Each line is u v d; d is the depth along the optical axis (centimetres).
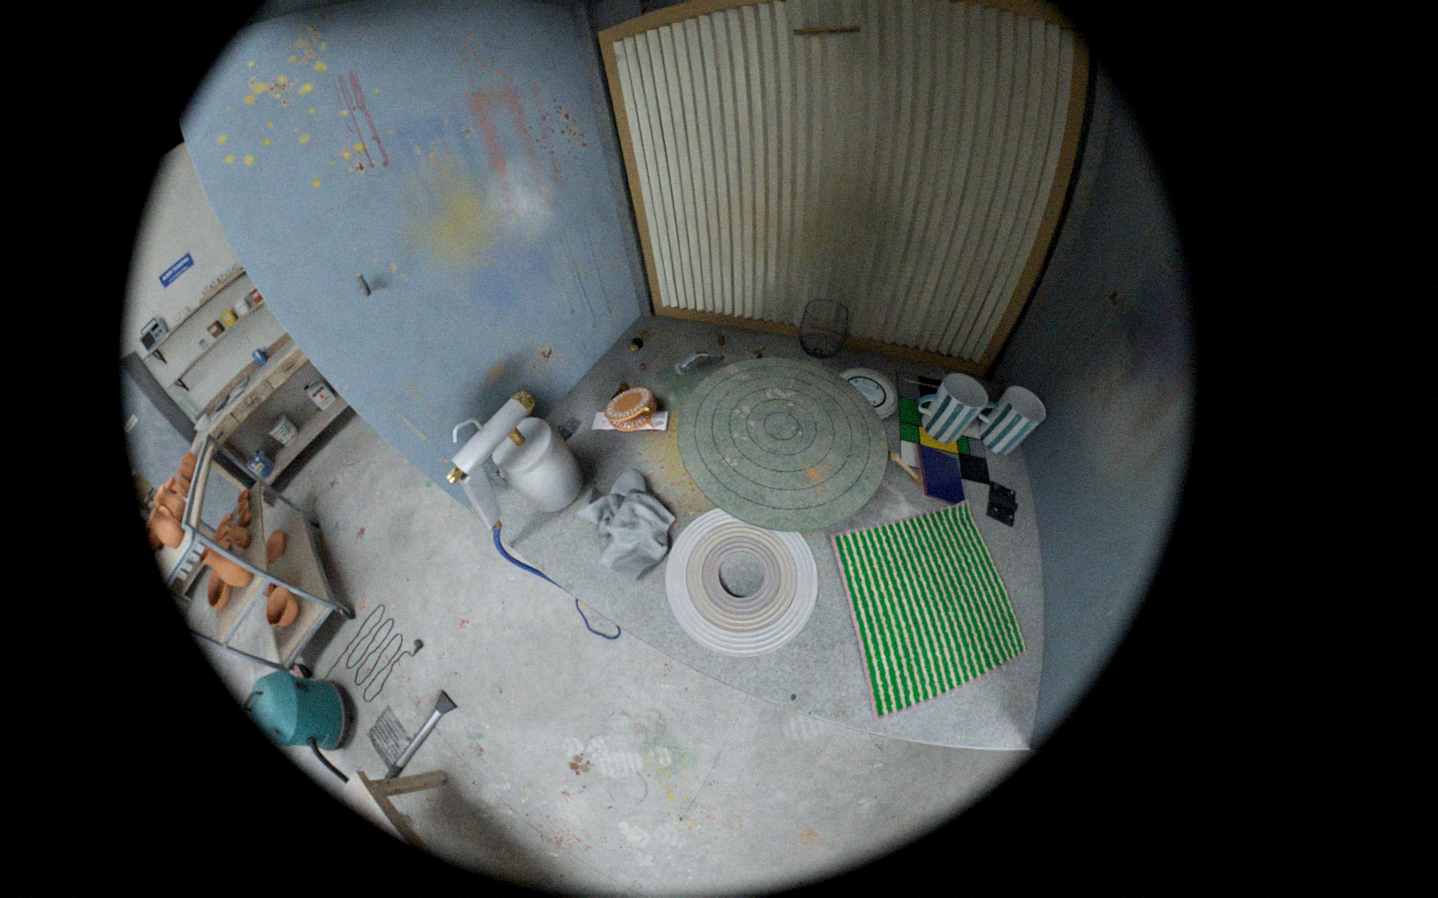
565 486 45.5
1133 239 14.0
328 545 131.0
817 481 34.3
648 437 56.2
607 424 58.5
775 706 70.3
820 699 22.9
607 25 43.8
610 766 60.7
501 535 45.0
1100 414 20.1
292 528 121.2
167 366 87.8
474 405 48.5
